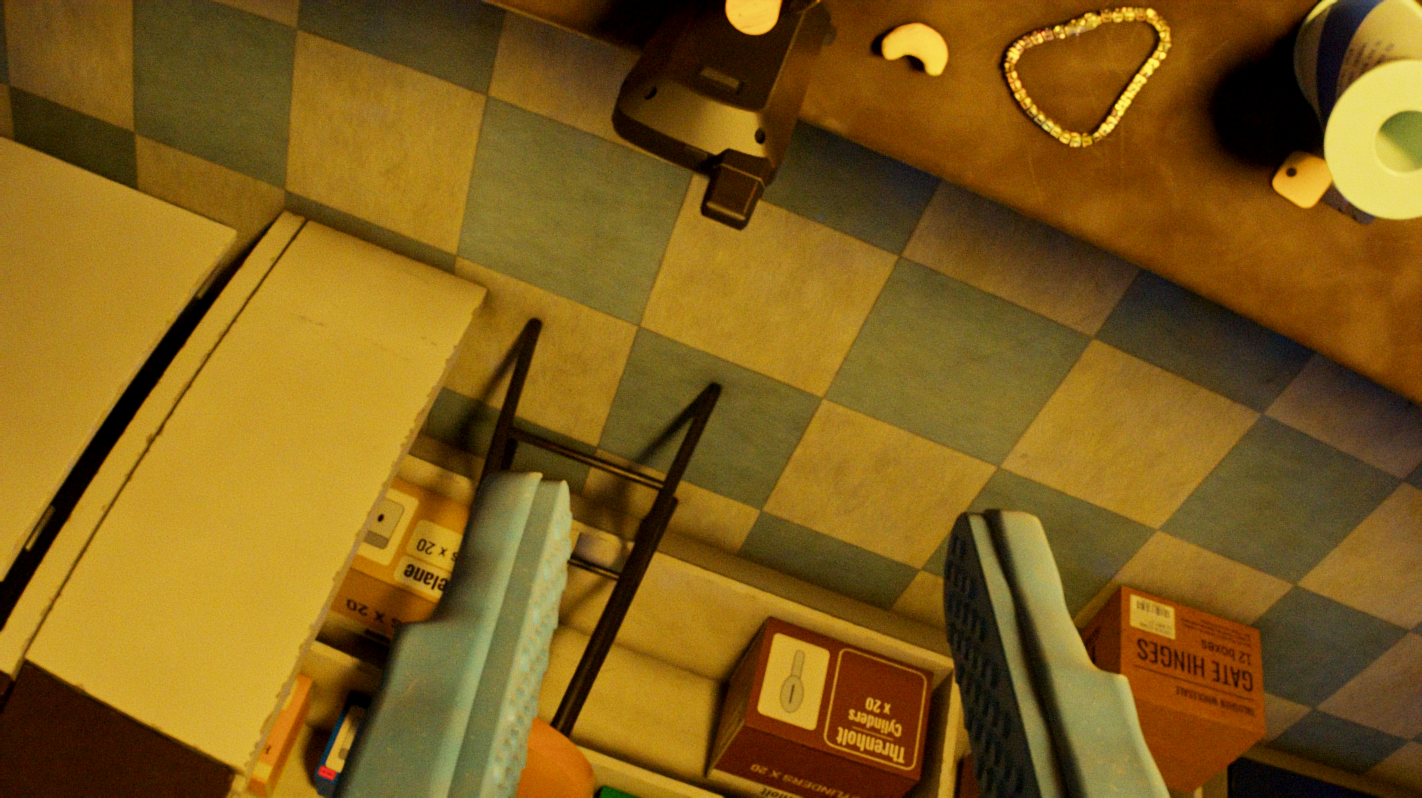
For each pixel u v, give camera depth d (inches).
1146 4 15.78
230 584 52.64
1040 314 62.63
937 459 72.04
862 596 83.23
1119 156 17.64
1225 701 72.01
